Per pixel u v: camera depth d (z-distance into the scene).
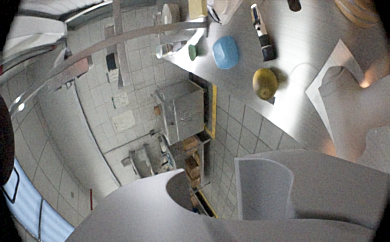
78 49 1.274
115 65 0.459
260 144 1.579
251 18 0.309
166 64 2.266
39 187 0.645
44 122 1.138
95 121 1.896
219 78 0.537
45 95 1.079
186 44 0.687
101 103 1.861
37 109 0.941
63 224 0.841
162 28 0.407
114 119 2.110
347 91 0.079
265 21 0.275
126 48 1.762
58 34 0.398
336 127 0.105
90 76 1.577
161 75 2.304
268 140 1.442
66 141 1.606
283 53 0.266
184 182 0.066
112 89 1.895
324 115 0.199
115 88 1.921
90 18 1.113
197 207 5.048
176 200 0.051
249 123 1.670
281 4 0.212
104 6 0.989
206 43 0.536
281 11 0.221
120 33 0.354
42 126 1.060
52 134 1.354
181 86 2.321
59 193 1.111
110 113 2.026
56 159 1.334
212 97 2.280
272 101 0.345
